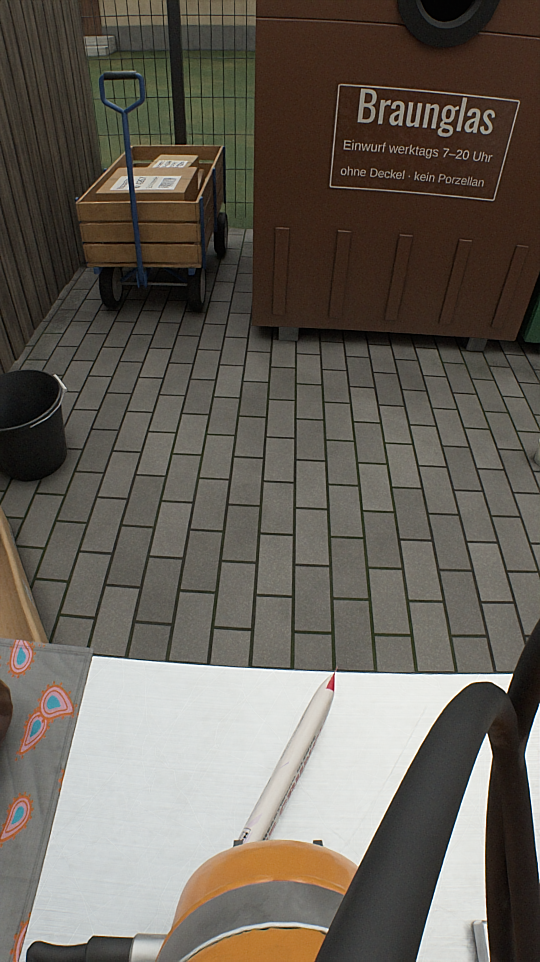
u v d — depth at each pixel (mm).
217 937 117
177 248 2069
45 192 2090
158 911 255
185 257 2095
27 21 1756
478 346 2206
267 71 1486
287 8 1363
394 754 318
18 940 242
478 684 66
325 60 1459
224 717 333
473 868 271
